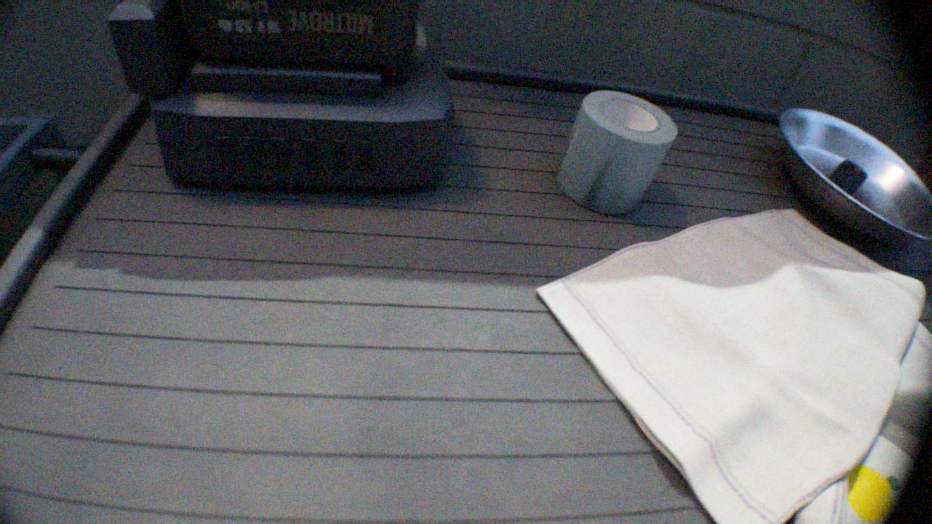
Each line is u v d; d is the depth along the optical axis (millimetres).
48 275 189
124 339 175
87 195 226
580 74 419
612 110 263
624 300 219
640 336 206
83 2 343
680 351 201
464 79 360
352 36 206
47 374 159
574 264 236
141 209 224
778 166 341
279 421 163
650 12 376
